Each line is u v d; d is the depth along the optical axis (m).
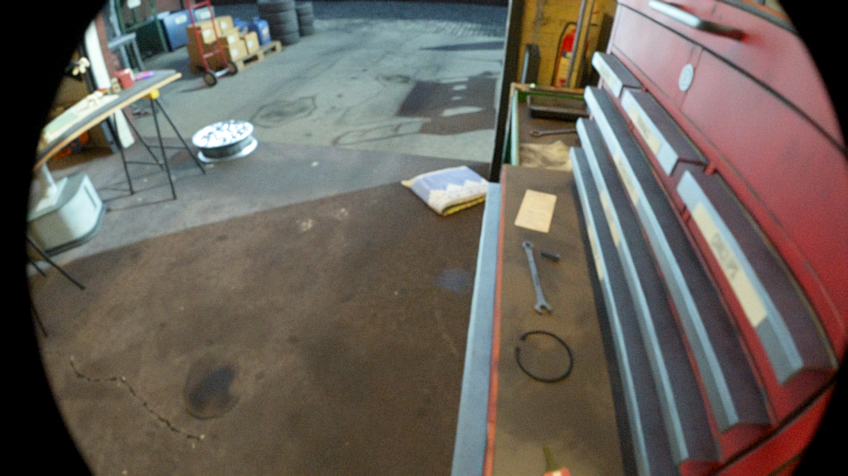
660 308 0.328
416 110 3.550
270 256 1.944
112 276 1.783
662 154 0.326
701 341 0.236
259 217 2.200
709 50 0.300
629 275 0.374
